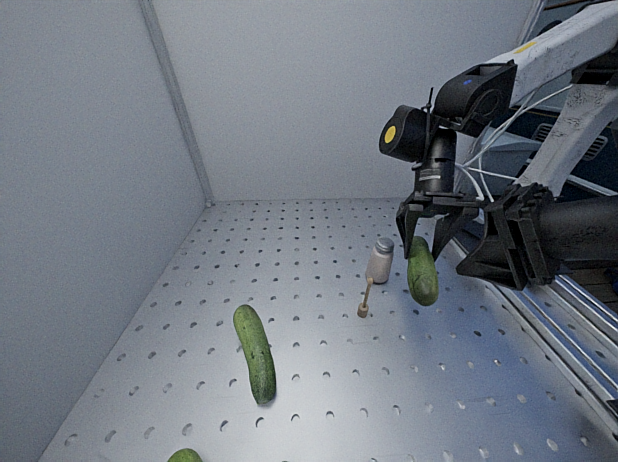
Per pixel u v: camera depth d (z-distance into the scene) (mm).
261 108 625
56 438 287
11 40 257
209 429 297
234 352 377
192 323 420
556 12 2379
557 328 385
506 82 275
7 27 254
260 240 621
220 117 631
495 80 271
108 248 377
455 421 309
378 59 575
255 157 709
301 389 336
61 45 312
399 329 417
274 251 586
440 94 323
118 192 401
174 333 402
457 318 438
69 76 321
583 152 384
